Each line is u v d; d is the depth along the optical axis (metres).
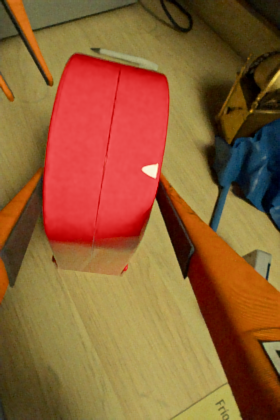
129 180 0.118
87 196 0.120
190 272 0.088
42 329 0.286
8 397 0.258
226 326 0.063
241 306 0.063
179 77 0.476
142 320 0.297
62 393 0.263
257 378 0.051
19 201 0.102
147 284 0.315
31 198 0.107
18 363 0.271
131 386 0.270
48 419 0.253
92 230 0.132
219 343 0.066
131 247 0.145
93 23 0.524
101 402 0.262
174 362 0.282
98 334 0.288
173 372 0.278
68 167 0.114
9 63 0.458
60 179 0.115
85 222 0.128
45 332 0.285
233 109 0.366
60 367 0.272
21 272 0.310
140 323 0.296
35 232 0.332
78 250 0.156
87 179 0.116
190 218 0.100
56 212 0.124
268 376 0.050
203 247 0.084
